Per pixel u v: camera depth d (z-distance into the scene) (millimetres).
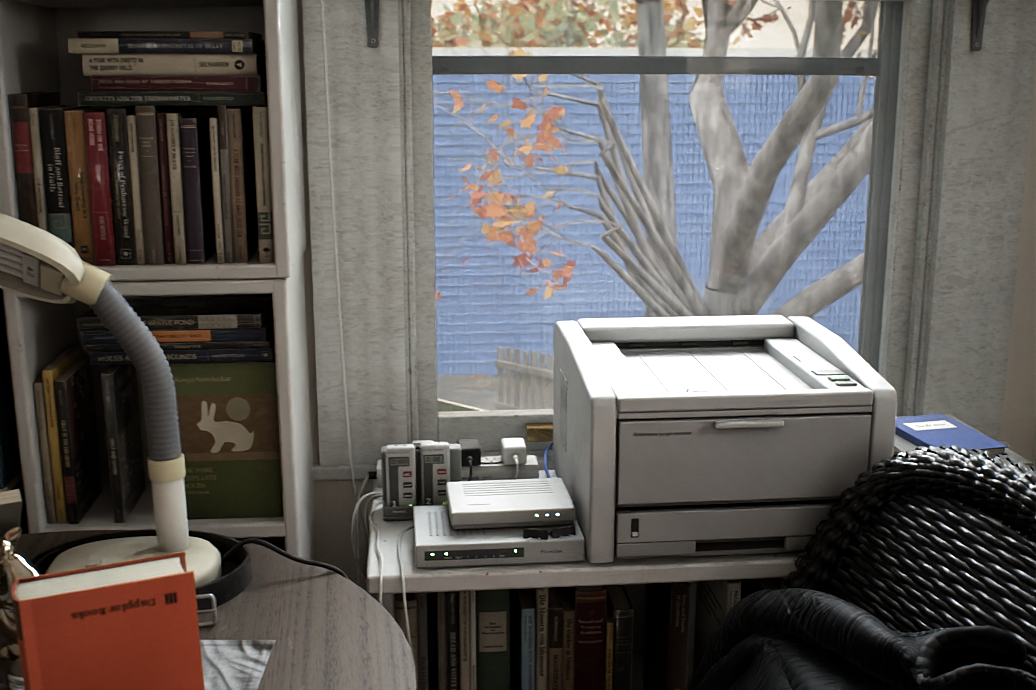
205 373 1550
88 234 1491
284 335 1524
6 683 1109
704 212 1876
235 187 1495
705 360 1720
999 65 1796
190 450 1573
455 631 1621
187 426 1565
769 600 1359
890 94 1960
